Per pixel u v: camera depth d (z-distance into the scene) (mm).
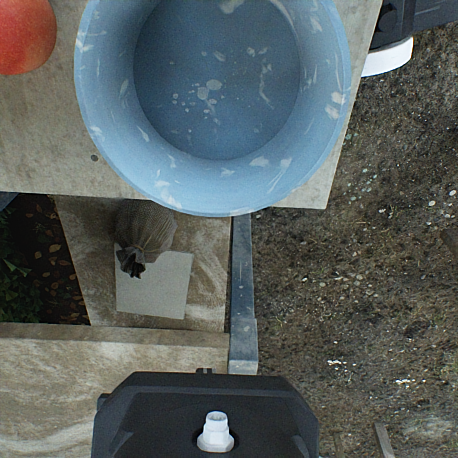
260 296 1617
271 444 120
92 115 273
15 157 391
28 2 261
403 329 1709
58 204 1100
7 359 533
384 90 1056
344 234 1382
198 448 112
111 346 505
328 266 1487
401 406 2126
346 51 238
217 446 109
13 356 528
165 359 520
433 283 1518
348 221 1344
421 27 813
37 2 268
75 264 1254
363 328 1720
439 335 1721
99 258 1232
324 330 1743
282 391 195
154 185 317
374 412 2185
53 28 286
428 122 1108
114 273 1273
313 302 1626
